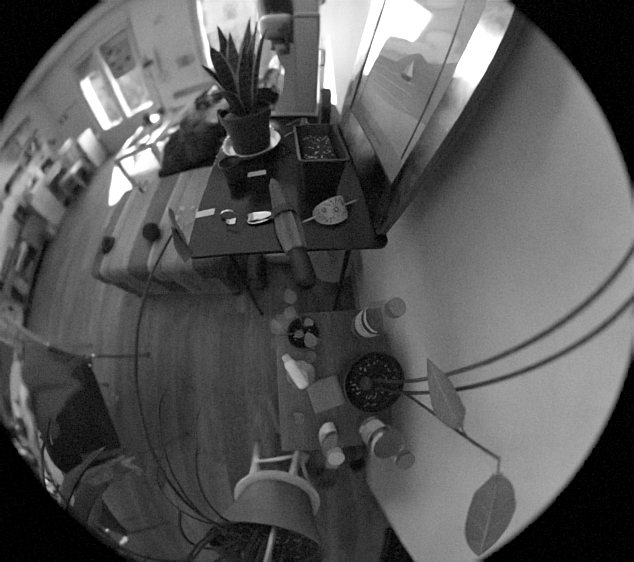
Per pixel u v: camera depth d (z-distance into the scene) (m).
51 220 1.299
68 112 0.903
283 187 0.464
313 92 0.537
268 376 0.919
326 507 0.584
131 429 0.706
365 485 0.643
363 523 0.500
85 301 1.046
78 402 0.300
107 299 1.063
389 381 0.337
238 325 1.025
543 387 0.095
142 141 1.132
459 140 0.236
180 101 1.782
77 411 0.267
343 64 0.721
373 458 0.643
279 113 0.624
